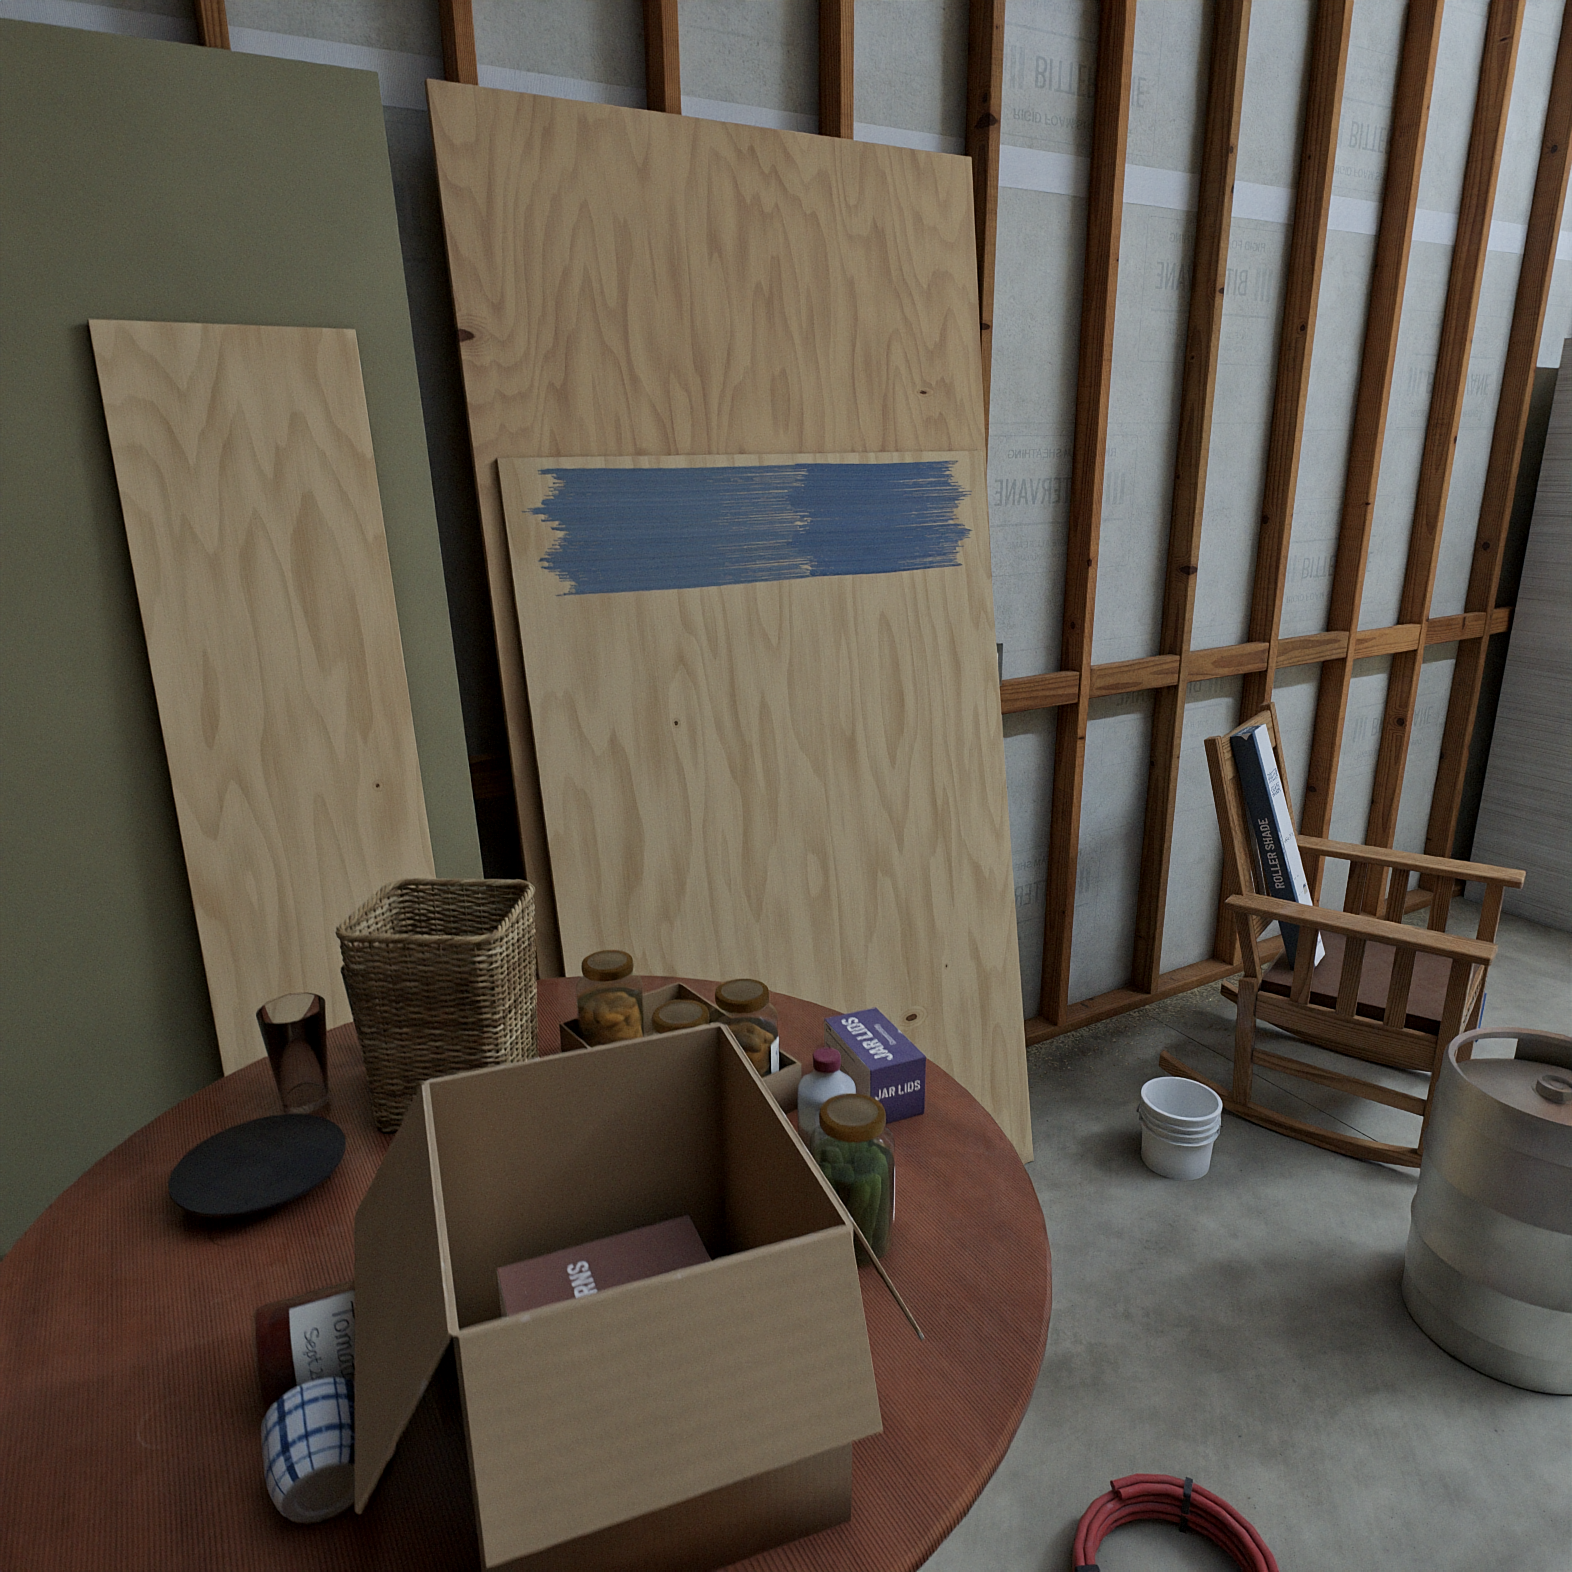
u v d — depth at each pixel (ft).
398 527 6.610
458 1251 3.668
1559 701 13.305
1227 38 9.431
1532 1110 6.998
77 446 5.784
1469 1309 7.188
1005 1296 3.905
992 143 8.407
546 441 6.955
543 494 6.936
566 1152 3.713
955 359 8.412
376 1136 4.853
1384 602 12.804
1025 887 11.008
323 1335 3.412
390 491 6.564
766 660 7.796
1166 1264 8.222
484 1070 3.537
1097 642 10.666
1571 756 13.284
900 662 8.356
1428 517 12.532
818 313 7.796
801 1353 2.712
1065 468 9.930
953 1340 3.716
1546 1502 6.355
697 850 7.644
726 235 7.393
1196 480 10.406
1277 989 9.604
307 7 6.307
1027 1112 9.336
